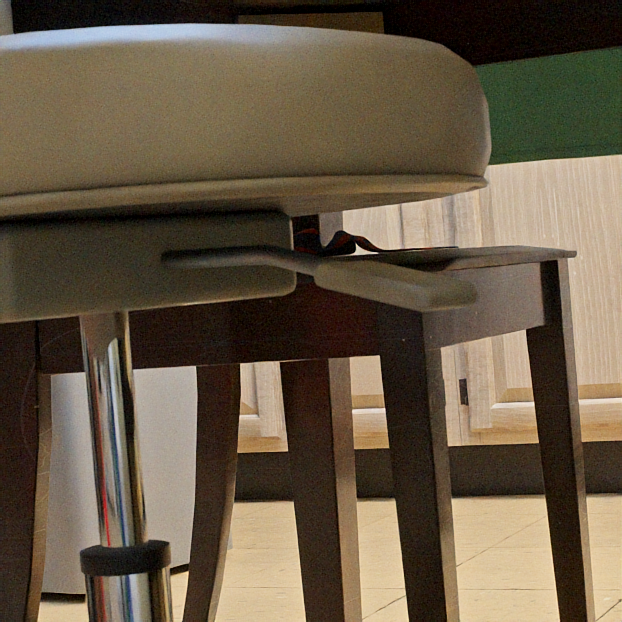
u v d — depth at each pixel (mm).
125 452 936
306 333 1357
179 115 737
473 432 3016
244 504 3248
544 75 1807
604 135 1787
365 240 1503
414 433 1312
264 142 757
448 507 1330
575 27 1744
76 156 728
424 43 871
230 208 879
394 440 1319
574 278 2894
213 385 1829
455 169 869
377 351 1329
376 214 3050
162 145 735
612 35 1727
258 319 1376
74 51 732
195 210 868
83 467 2348
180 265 868
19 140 727
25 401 1484
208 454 1838
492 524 2748
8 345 1489
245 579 2435
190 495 2547
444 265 1317
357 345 1336
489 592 2189
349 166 797
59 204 743
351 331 1338
